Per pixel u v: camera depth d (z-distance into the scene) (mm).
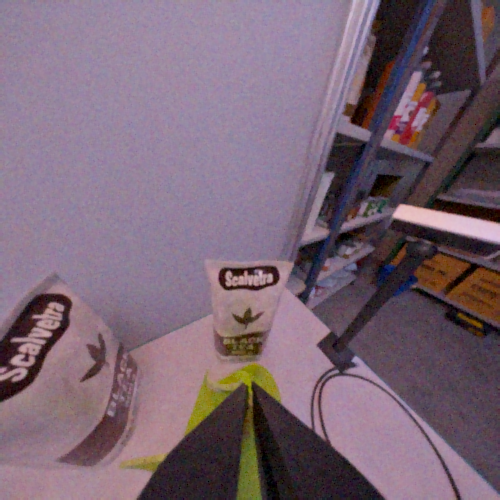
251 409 69
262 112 219
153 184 191
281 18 179
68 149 143
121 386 200
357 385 284
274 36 184
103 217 181
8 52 108
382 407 261
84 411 141
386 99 429
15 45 108
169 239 238
